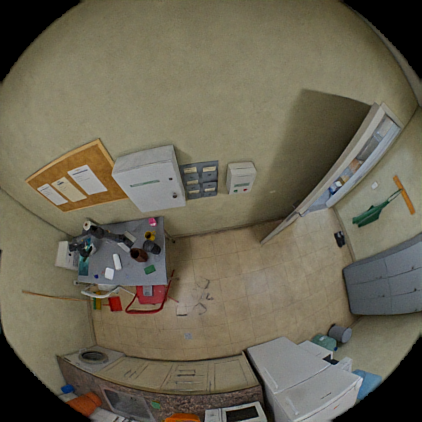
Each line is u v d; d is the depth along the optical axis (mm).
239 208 1623
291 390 332
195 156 870
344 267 1737
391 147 803
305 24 167
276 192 1439
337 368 313
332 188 2331
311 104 576
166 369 911
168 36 260
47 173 575
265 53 352
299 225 2175
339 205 2135
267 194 1446
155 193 883
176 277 1822
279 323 1449
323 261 1842
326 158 1023
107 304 1490
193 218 1652
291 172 1161
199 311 1594
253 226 2187
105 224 1425
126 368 774
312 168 1141
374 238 1317
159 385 591
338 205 2163
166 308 1598
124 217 1365
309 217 2242
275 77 458
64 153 548
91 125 495
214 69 425
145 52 298
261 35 273
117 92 412
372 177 1289
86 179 771
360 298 1152
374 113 263
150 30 216
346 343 830
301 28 195
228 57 377
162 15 167
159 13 156
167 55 335
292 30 219
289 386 384
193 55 356
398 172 784
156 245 1194
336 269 1744
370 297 964
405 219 726
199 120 653
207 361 1179
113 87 384
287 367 639
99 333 1244
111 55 253
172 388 572
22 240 623
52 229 1165
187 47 320
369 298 976
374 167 1211
